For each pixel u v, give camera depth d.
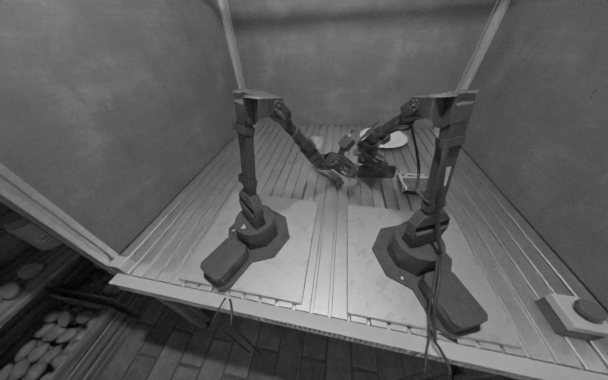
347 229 0.652
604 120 0.492
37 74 0.430
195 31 0.868
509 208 0.706
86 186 0.533
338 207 0.748
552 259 0.556
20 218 0.817
